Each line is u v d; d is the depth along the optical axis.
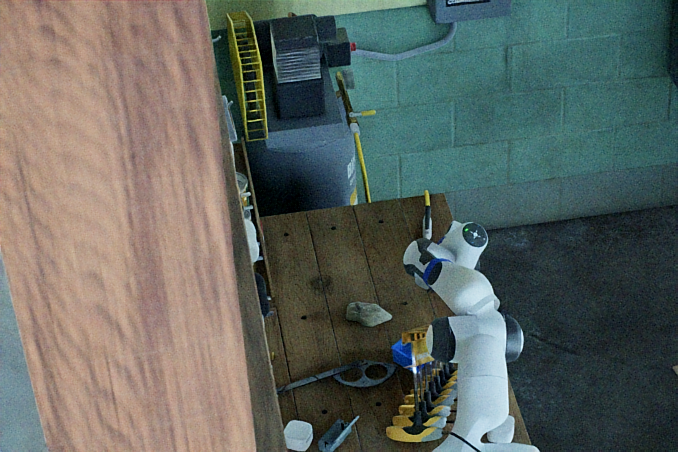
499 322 3.624
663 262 5.923
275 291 4.490
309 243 4.649
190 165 0.939
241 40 4.815
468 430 3.445
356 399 4.148
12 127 0.901
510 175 5.963
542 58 5.657
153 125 0.917
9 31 0.862
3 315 2.103
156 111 0.912
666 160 6.042
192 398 1.056
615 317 5.699
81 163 0.925
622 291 5.806
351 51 5.142
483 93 5.710
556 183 6.022
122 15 0.869
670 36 5.686
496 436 3.985
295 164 5.031
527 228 6.108
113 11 0.866
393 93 5.646
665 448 5.196
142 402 1.051
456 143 5.829
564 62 5.683
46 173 0.925
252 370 1.910
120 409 1.052
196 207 0.959
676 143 5.998
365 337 4.330
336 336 4.337
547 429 5.287
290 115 4.897
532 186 6.012
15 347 2.053
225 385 1.054
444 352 3.591
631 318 5.692
